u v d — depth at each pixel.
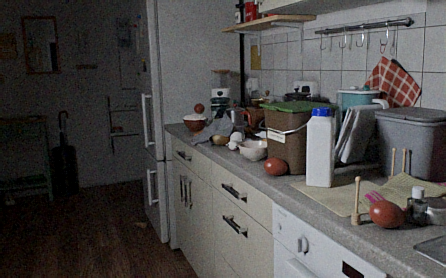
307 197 1.009
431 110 1.141
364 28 1.510
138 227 2.971
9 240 2.784
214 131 1.663
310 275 0.947
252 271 1.382
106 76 3.887
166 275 2.285
